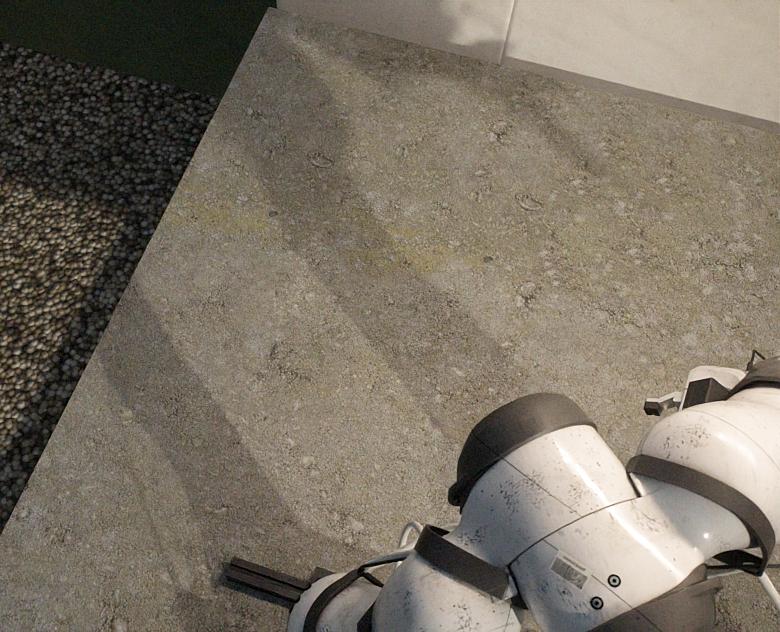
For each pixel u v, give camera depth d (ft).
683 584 1.881
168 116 9.010
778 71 5.307
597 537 1.911
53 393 7.673
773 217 5.111
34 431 7.520
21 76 9.245
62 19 9.607
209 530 4.316
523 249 5.018
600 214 5.122
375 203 5.157
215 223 5.097
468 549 2.103
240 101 5.492
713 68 5.437
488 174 5.247
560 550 1.926
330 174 5.248
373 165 5.276
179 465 4.460
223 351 4.739
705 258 4.991
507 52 5.847
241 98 5.503
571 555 1.913
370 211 5.132
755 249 5.017
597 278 4.935
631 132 5.383
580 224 5.092
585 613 1.881
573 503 1.951
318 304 4.864
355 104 5.481
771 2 4.932
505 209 5.138
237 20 9.598
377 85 5.547
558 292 4.896
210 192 5.192
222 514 4.350
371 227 5.084
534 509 1.980
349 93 5.519
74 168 8.726
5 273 8.201
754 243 5.034
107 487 4.411
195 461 4.470
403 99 5.498
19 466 7.384
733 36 5.197
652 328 4.797
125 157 8.784
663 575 1.884
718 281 4.925
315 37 5.724
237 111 5.457
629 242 5.038
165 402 4.610
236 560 4.152
